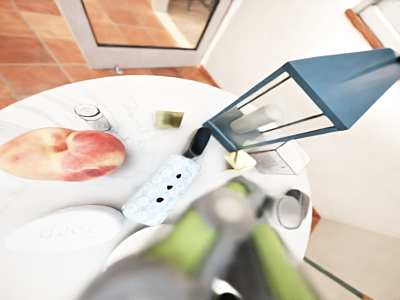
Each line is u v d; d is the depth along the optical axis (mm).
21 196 140
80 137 113
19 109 162
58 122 173
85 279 139
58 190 153
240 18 863
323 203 1183
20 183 143
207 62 1256
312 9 630
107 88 214
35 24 876
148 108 232
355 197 958
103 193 168
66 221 130
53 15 946
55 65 845
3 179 139
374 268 798
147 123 222
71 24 636
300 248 266
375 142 724
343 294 742
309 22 659
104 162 122
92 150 115
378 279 748
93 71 930
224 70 1168
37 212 141
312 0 615
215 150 260
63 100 184
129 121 211
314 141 950
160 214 143
